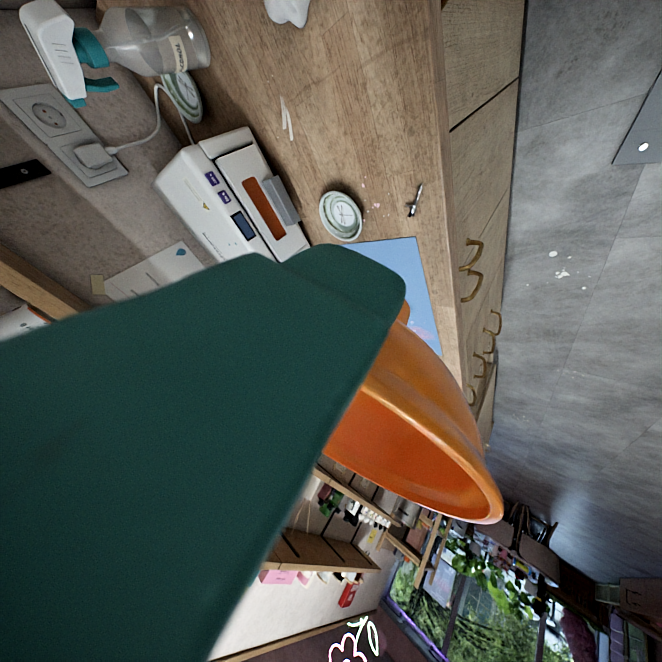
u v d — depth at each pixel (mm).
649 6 571
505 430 2413
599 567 3900
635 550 2709
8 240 416
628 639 3985
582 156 801
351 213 419
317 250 56
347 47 265
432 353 75
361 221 402
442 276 417
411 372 58
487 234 717
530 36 692
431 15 222
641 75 639
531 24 677
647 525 2198
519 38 601
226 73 370
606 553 3279
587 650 4505
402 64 250
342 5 243
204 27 338
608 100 695
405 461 134
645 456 1605
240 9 297
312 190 443
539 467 2574
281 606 1197
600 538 3024
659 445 1476
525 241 1082
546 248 1055
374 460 148
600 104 708
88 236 486
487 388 1471
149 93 503
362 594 2025
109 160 469
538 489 3015
